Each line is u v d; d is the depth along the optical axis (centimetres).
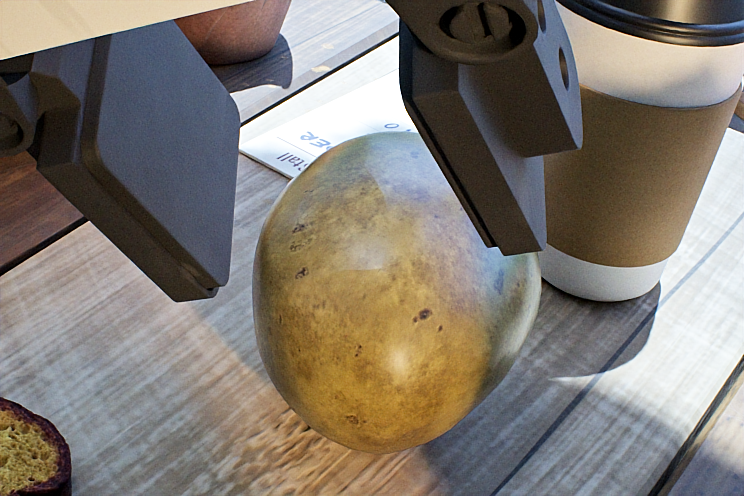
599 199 40.2
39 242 42.3
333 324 31.6
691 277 44.8
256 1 51.1
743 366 43.1
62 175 16.3
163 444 35.4
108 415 36.0
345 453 36.0
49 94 16.3
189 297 19.1
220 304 40.6
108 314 39.5
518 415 38.1
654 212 40.4
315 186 33.8
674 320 42.7
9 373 36.8
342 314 31.6
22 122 15.8
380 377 31.4
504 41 14.6
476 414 37.9
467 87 15.1
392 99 51.9
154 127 17.8
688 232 47.0
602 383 39.7
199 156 19.0
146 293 40.6
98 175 16.6
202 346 38.9
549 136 16.9
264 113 51.2
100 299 40.1
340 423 32.2
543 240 18.0
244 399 37.3
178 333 39.2
